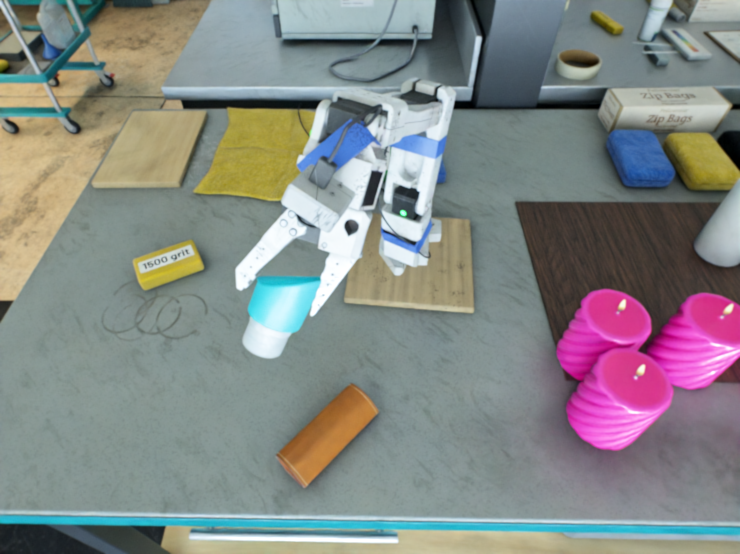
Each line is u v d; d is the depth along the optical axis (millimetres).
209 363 579
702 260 679
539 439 516
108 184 792
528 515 468
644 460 500
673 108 851
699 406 539
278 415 537
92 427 529
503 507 472
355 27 1067
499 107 960
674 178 803
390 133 375
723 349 489
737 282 652
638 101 859
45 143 2412
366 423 516
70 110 2391
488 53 879
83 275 674
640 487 483
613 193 779
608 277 660
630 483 486
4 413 541
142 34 3233
